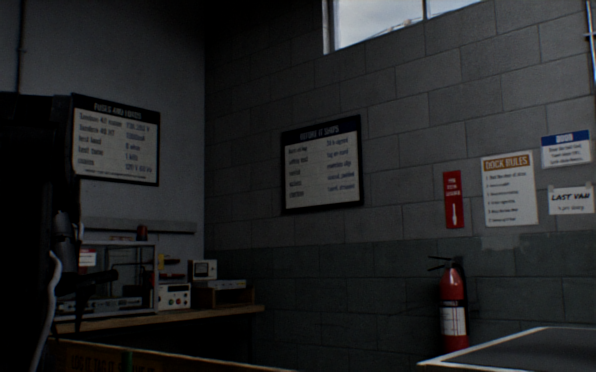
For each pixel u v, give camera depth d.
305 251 3.526
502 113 2.773
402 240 3.073
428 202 2.992
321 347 3.366
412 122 3.107
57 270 0.677
